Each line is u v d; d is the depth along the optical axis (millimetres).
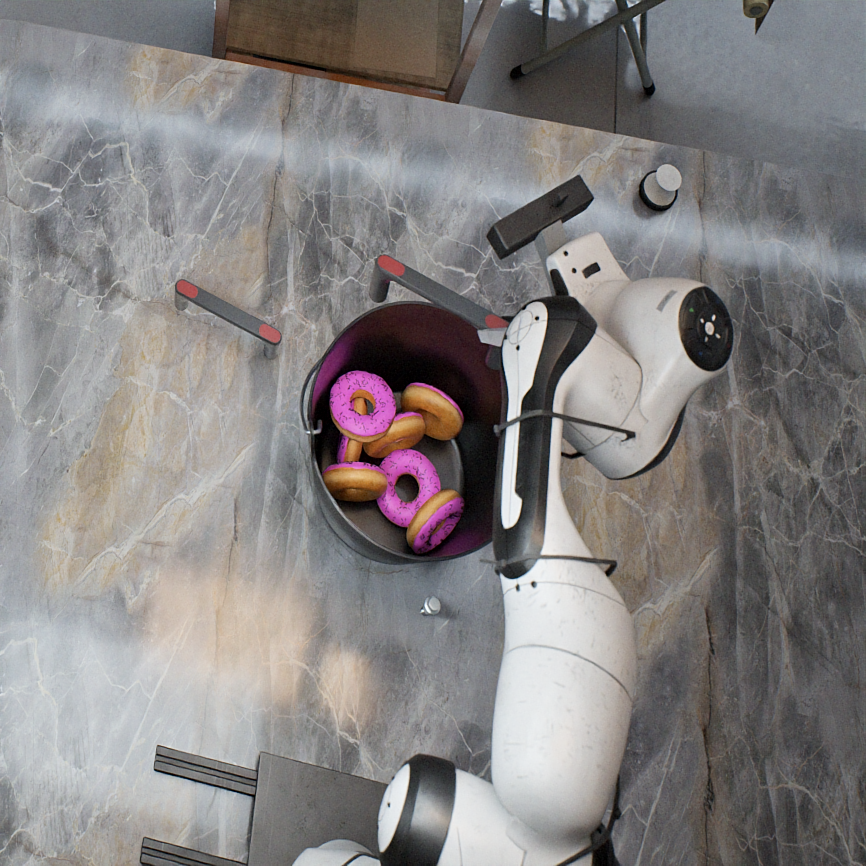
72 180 1958
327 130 1976
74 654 1684
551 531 951
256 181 1946
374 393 1675
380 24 2495
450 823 909
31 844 1596
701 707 1631
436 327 1648
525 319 1062
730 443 1762
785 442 1760
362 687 1655
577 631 912
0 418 1814
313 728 1637
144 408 1812
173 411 1809
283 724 1641
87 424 1806
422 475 1705
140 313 1868
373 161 1952
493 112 1978
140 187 1949
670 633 1667
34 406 1819
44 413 1814
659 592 1688
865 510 1720
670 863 1562
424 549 1670
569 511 1734
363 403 1698
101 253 1908
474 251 1888
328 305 1863
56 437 1800
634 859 1565
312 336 1845
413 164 1947
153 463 1780
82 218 1932
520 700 905
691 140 2960
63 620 1701
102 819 1604
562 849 892
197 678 1666
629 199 1912
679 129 2972
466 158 1948
